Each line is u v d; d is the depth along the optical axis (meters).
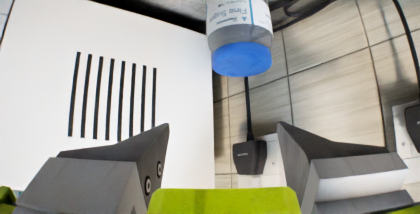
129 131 0.348
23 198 0.073
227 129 0.550
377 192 0.083
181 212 0.057
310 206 0.088
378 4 0.321
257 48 0.322
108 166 0.091
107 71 0.346
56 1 0.314
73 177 0.085
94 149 0.107
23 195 0.074
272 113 0.464
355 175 0.080
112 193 0.079
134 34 0.381
